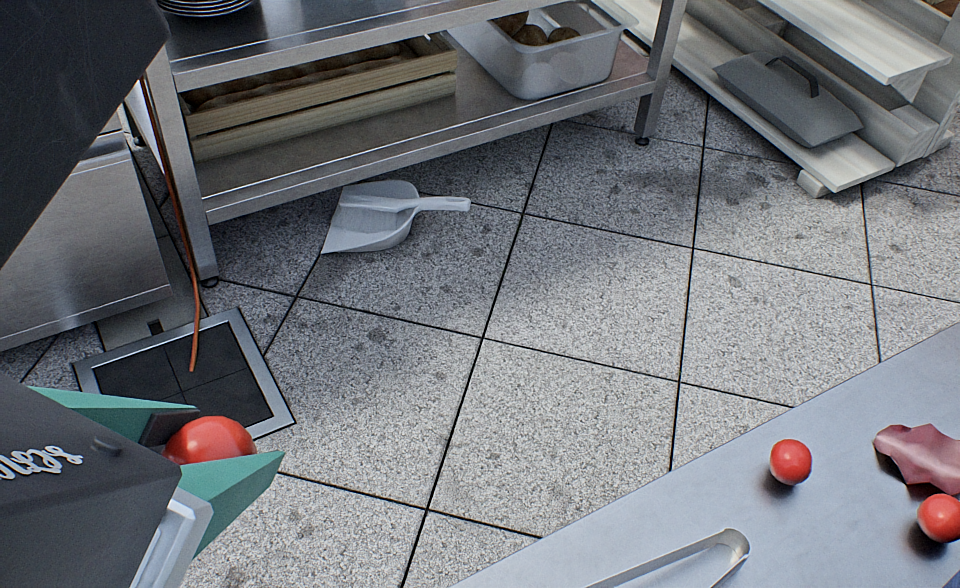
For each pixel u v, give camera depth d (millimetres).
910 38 1935
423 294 1790
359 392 1606
